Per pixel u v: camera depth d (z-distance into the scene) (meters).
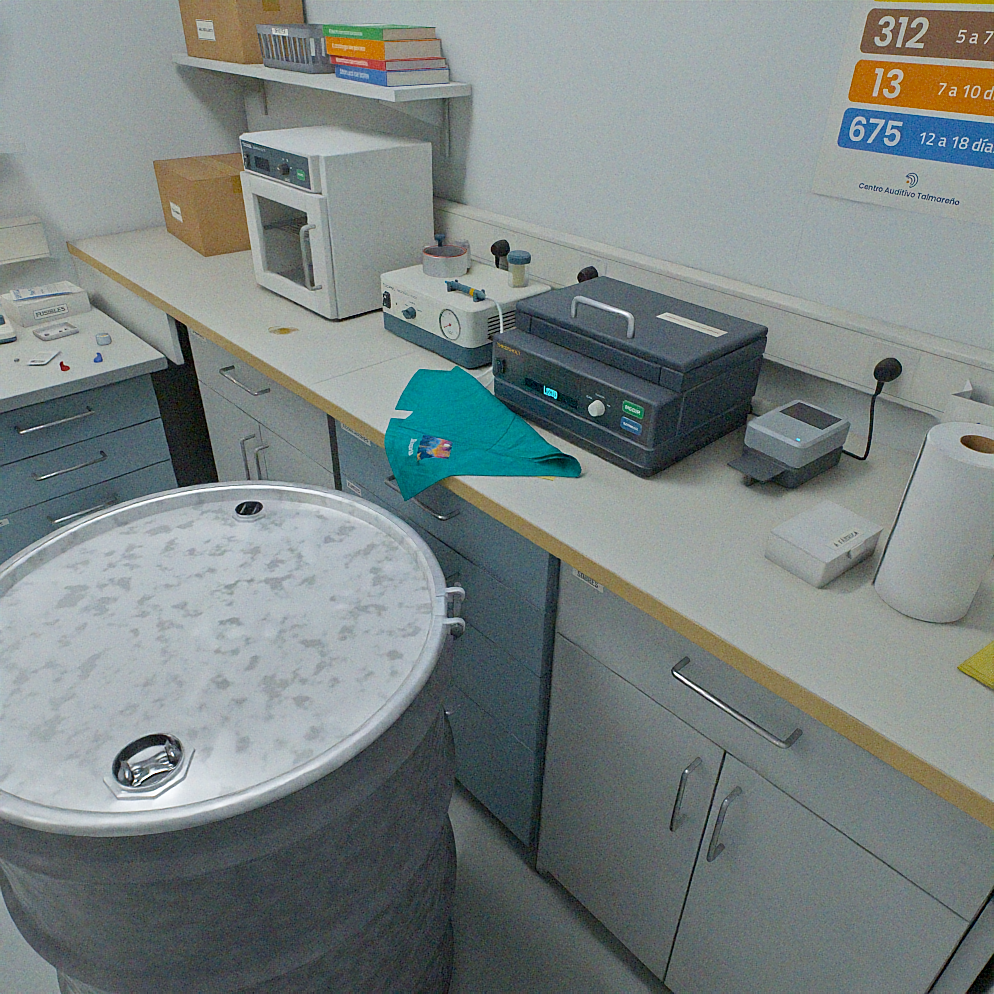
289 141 1.706
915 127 1.131
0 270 2.190
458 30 1.700
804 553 1.007
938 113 1.105
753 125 1.304
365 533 1.194
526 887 1.607
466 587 1.379
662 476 1.236
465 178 1.851
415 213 1.785
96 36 2.118
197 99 2.354
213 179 2.088
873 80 1.149
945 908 0.871
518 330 1.382
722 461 1.279
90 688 0.924
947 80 1.083
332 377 1.524
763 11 1.228
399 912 1.083
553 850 1.499
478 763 1.600
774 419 1.228
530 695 1.353
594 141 1.546
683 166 1.425
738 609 0.974
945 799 0.784
